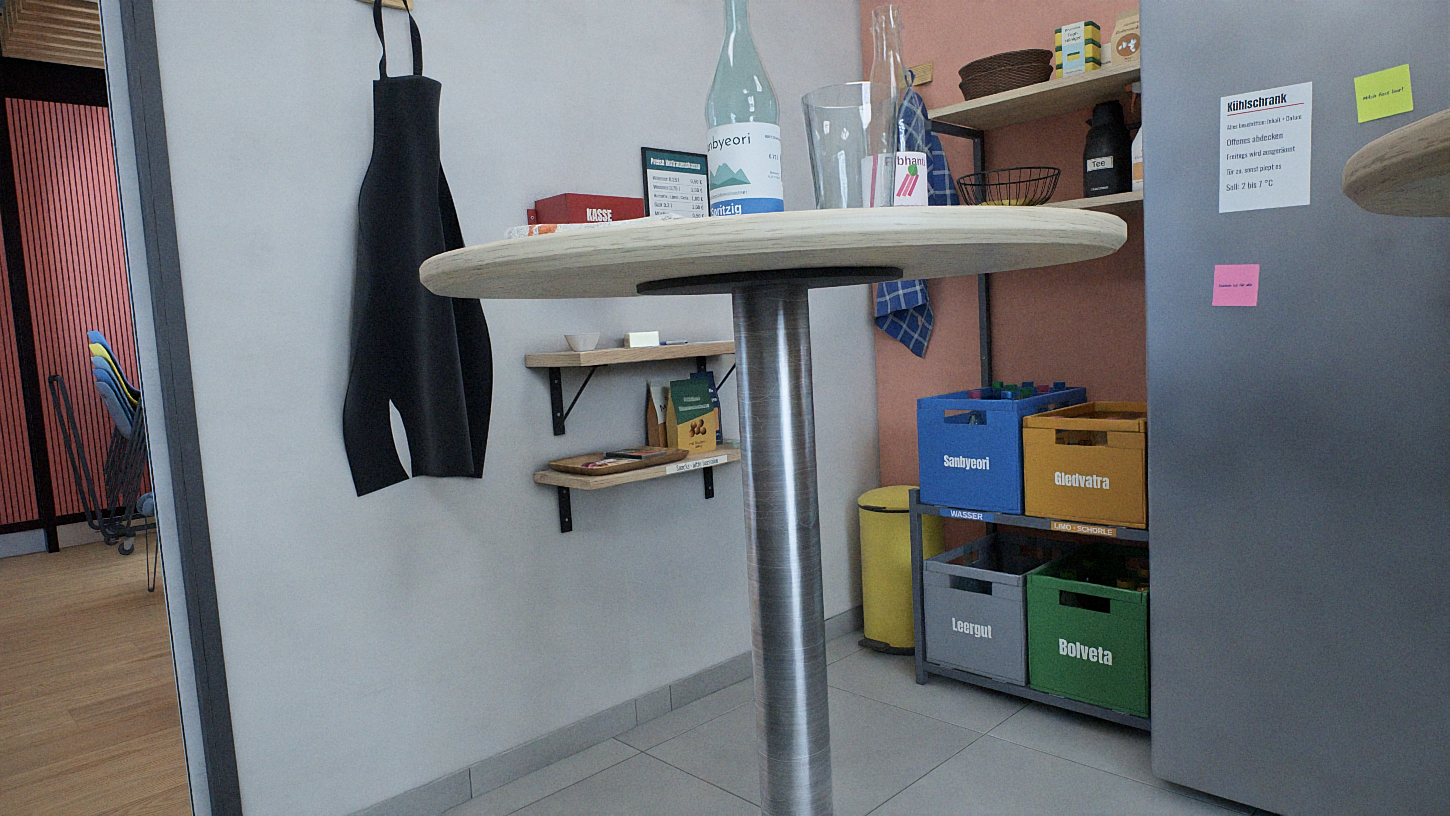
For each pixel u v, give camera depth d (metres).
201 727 1.683
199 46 1.635
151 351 1.621
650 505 2.405
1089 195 2.333
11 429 4.881
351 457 1.843
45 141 4.953
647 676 2.412
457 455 1.839
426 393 1.869
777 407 0.796
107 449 5.198
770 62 2.686
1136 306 2.441
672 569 2.465
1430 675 1.518
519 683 2.138
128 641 3.347
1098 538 2.585
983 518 2.346
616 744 2.286
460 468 1.842
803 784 0.828
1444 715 1.509
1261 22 1.597
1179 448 1.776
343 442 1.836
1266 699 1.708
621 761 2.195
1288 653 1.673
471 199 2.022
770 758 0.834
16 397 4.893
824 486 2.908
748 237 0.522
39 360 4.961
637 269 0.614
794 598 0.812
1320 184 1.559
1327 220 1.558
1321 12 1.531
